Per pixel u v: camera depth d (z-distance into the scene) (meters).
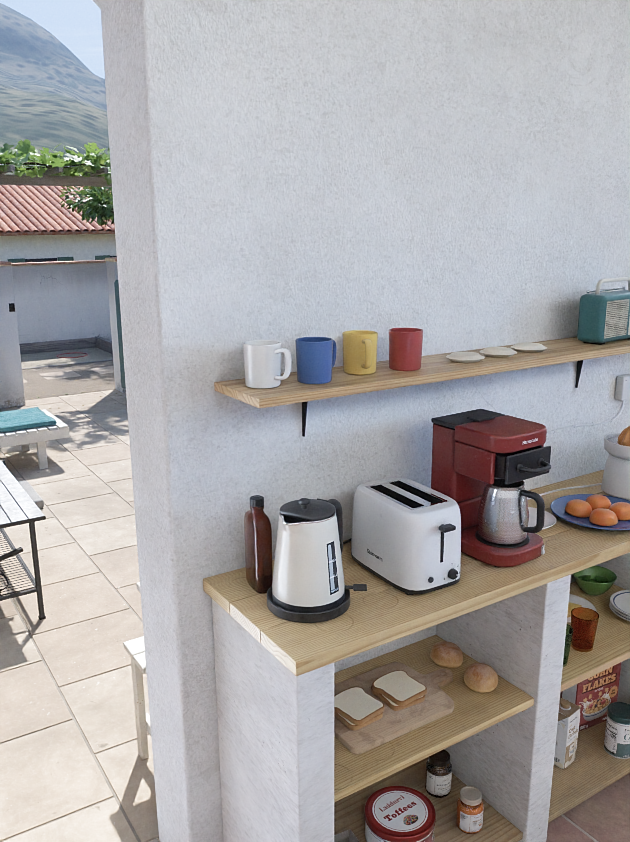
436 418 1.875
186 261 1.574
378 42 1.711
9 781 2.367
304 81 1.633
